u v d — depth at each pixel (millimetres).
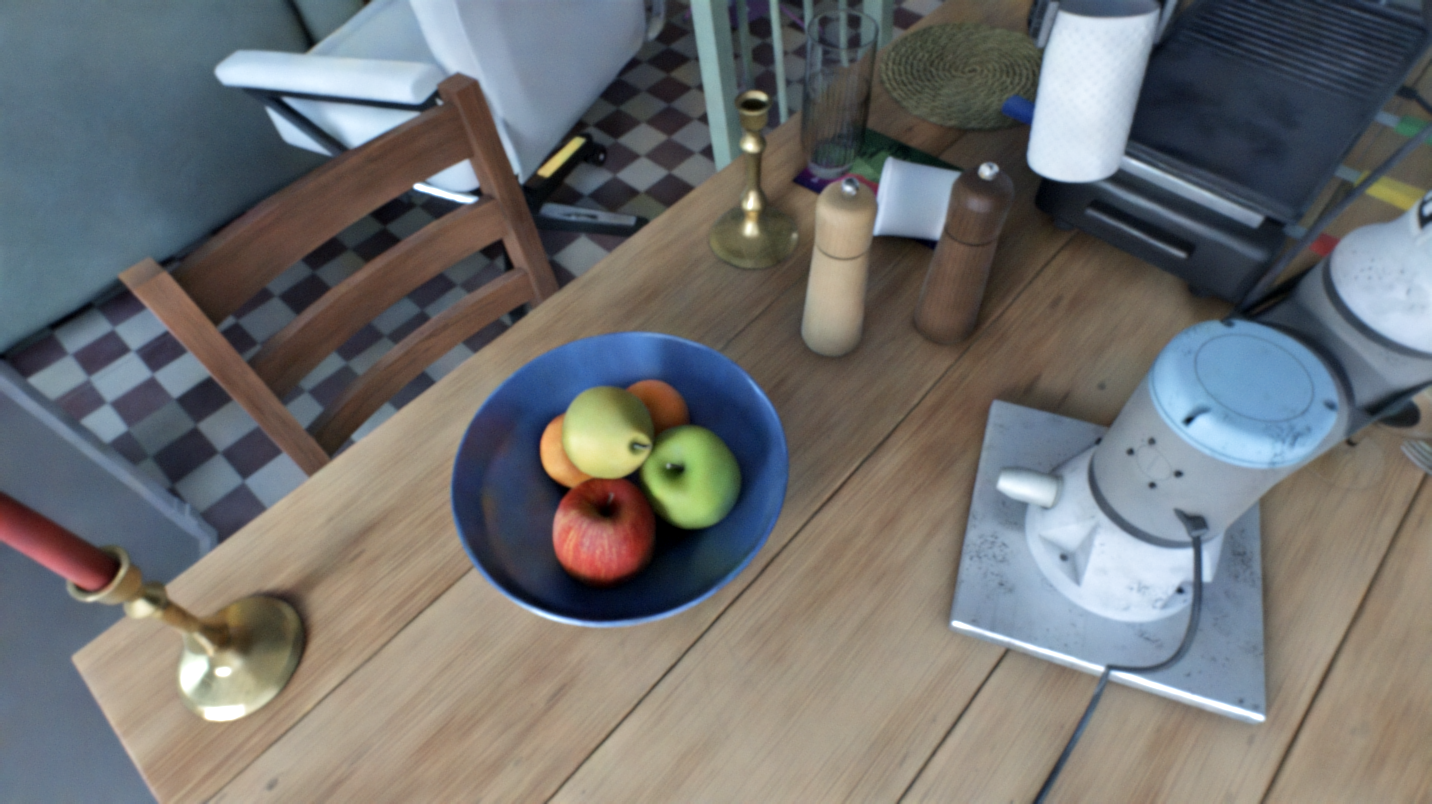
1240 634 559
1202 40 816
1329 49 796
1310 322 467
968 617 574
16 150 1425
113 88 1484
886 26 1212
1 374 1066
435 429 705
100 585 459
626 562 553
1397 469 643
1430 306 424
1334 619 577
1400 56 784
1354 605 582
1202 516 475
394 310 1811
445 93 789
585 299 785
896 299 768
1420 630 570
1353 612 580
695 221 841
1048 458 645
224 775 549
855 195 610
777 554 629
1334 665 560
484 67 1197
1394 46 793
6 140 1407
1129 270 776
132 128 1543
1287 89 765
